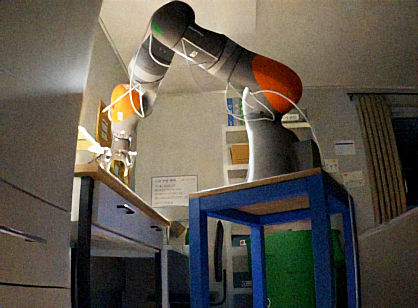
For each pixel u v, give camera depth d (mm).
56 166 763
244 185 913
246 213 1217
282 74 1080
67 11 803
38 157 681
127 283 2541
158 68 1157
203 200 975
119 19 2413
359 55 2898
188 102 3493
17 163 596
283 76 1079
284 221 1236
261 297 1197
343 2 2265
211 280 2908
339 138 3244
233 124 2999
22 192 607
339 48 2817
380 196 2974
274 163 1016
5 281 502
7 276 512
